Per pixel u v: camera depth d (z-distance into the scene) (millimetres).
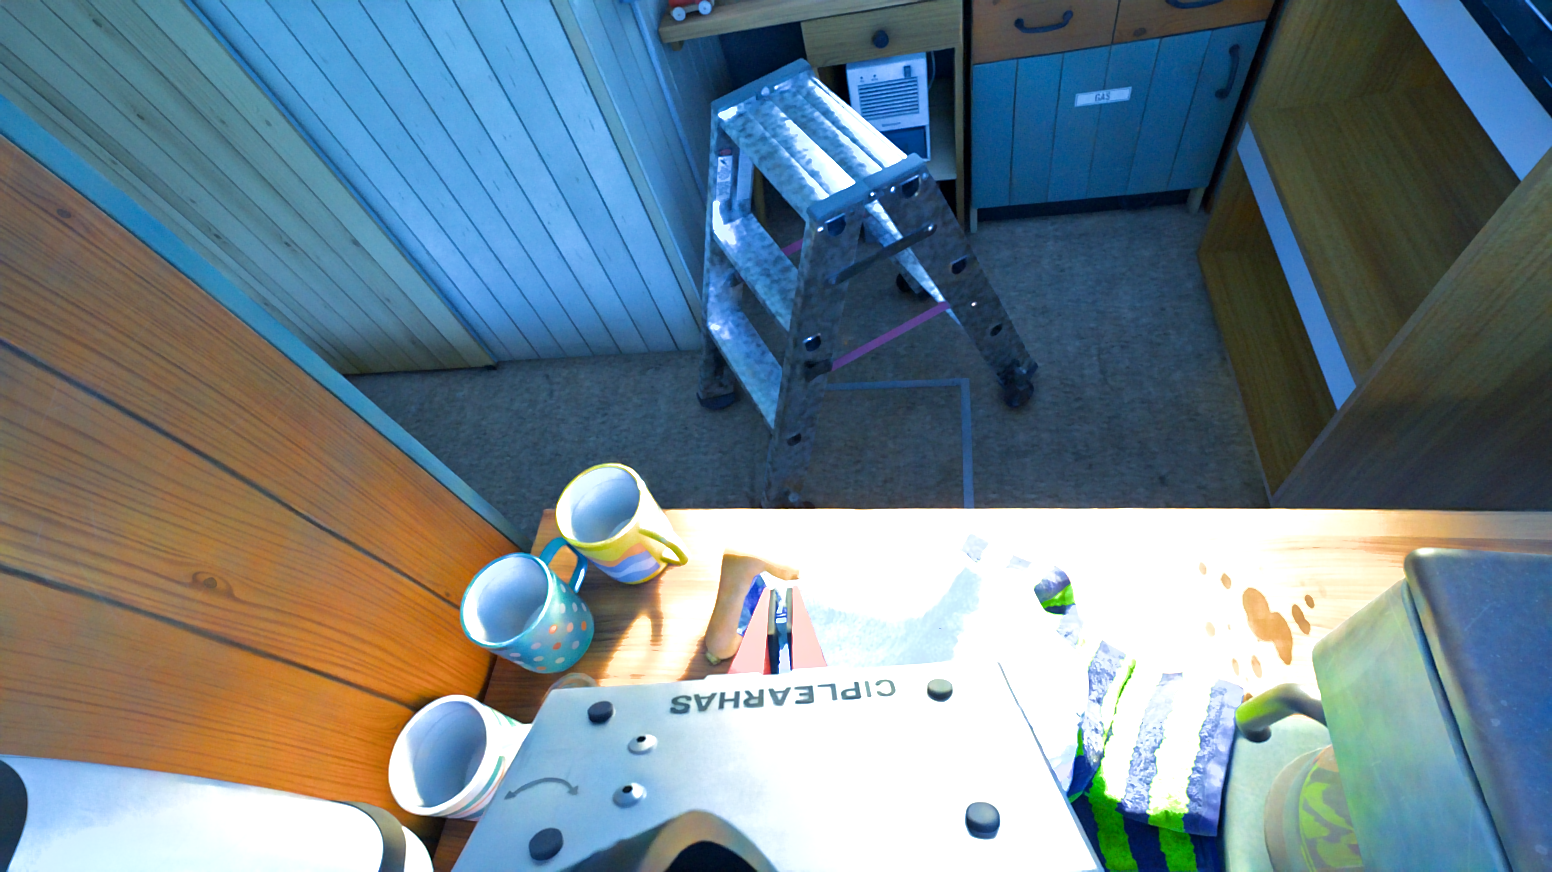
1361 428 1171
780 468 1544
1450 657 247
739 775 143
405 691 585
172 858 225
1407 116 1363
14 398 352
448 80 1428
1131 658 540
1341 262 1220
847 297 2056
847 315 2018
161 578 410
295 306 2060
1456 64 901
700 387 1857
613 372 2094
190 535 425
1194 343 1728
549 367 2164
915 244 1238
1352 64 1368
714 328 1695
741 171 1441
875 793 135
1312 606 543
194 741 427
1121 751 502
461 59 1387
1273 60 1372
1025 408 1732
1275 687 394
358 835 297
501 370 2203
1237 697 487
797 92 1332
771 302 1362
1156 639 554
